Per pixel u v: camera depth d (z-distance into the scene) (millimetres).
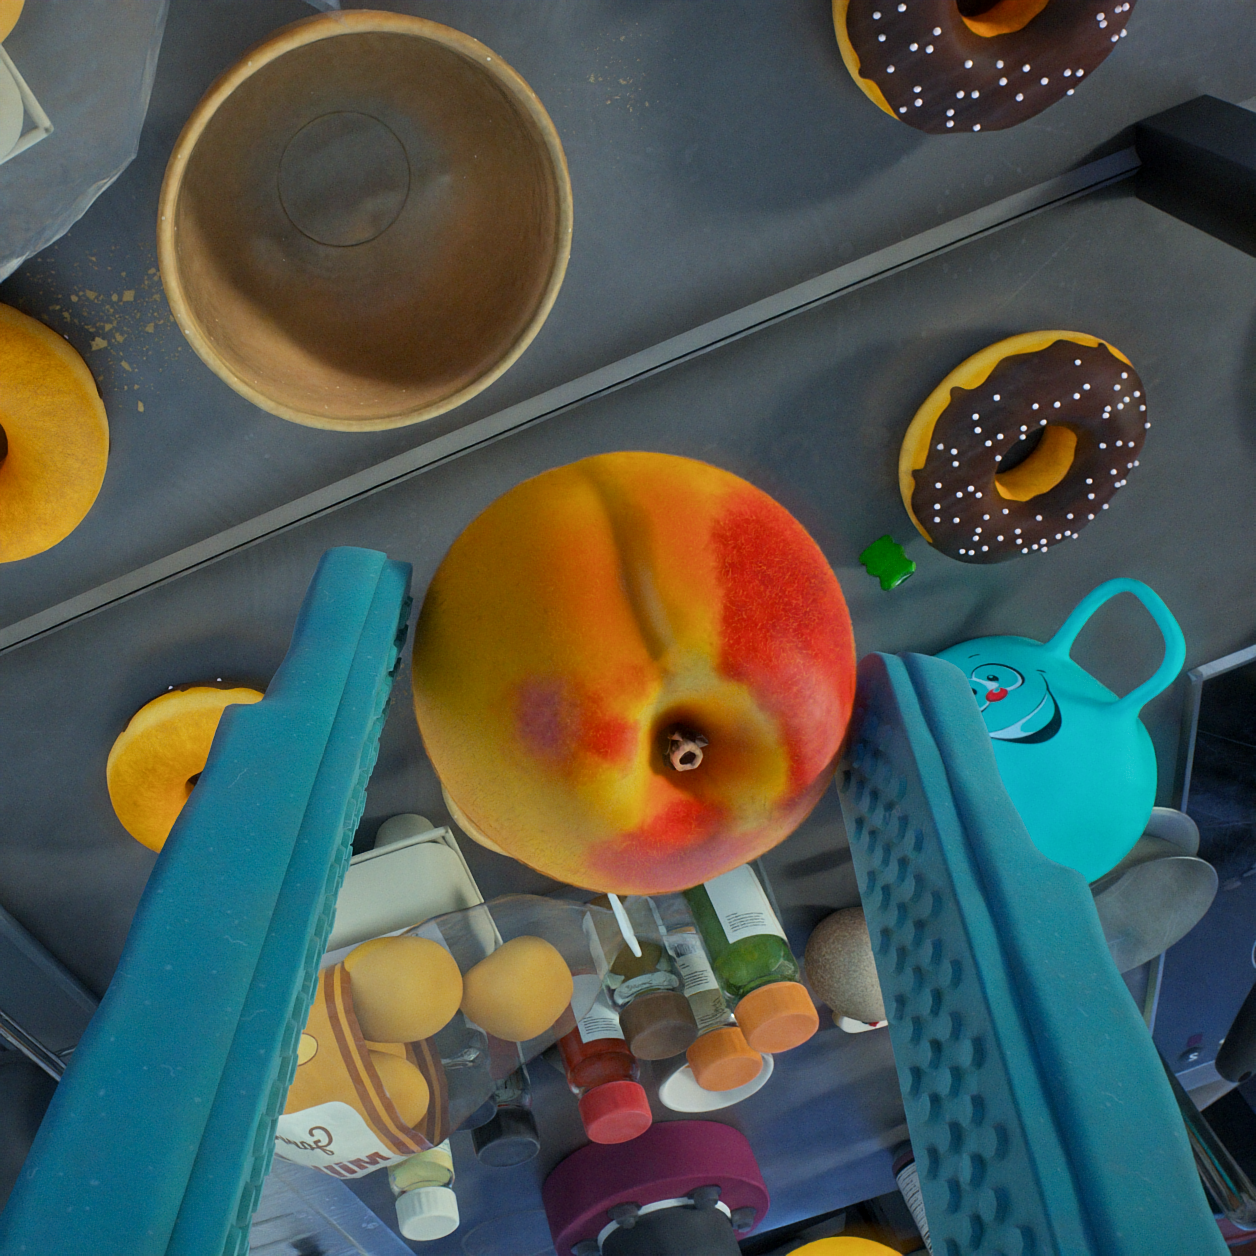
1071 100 398
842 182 411
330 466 464
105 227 394
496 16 364
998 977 94
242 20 357
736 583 117
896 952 109
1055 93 359
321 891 95
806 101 391
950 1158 92
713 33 374
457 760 131
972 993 94
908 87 356
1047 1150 81
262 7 356
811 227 421
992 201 420
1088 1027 89
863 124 398
